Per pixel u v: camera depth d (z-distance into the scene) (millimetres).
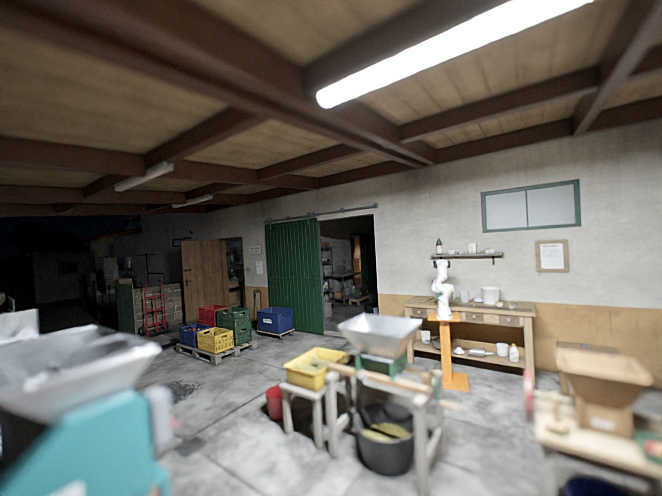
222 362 4368
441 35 1203
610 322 3133
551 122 3298
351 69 1458
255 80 1348
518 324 3157
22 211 4777
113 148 2639
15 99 1668
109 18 892
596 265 3179
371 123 2352
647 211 2933
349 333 2199
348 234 9241
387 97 2176
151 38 997
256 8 1185
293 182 4733
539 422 1563
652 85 2509
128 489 1163
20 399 1013
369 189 4776
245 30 1305
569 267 3315
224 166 3663
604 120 3040
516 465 2089
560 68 2005
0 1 828
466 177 3906
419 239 4324
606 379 1382
